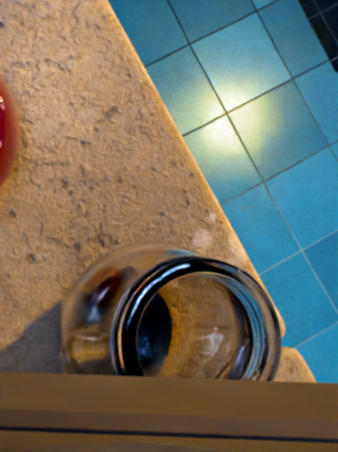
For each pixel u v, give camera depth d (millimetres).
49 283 284
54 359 279
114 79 304
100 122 299
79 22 304
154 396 101
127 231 294
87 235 290
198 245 300
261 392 105
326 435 89
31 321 280
